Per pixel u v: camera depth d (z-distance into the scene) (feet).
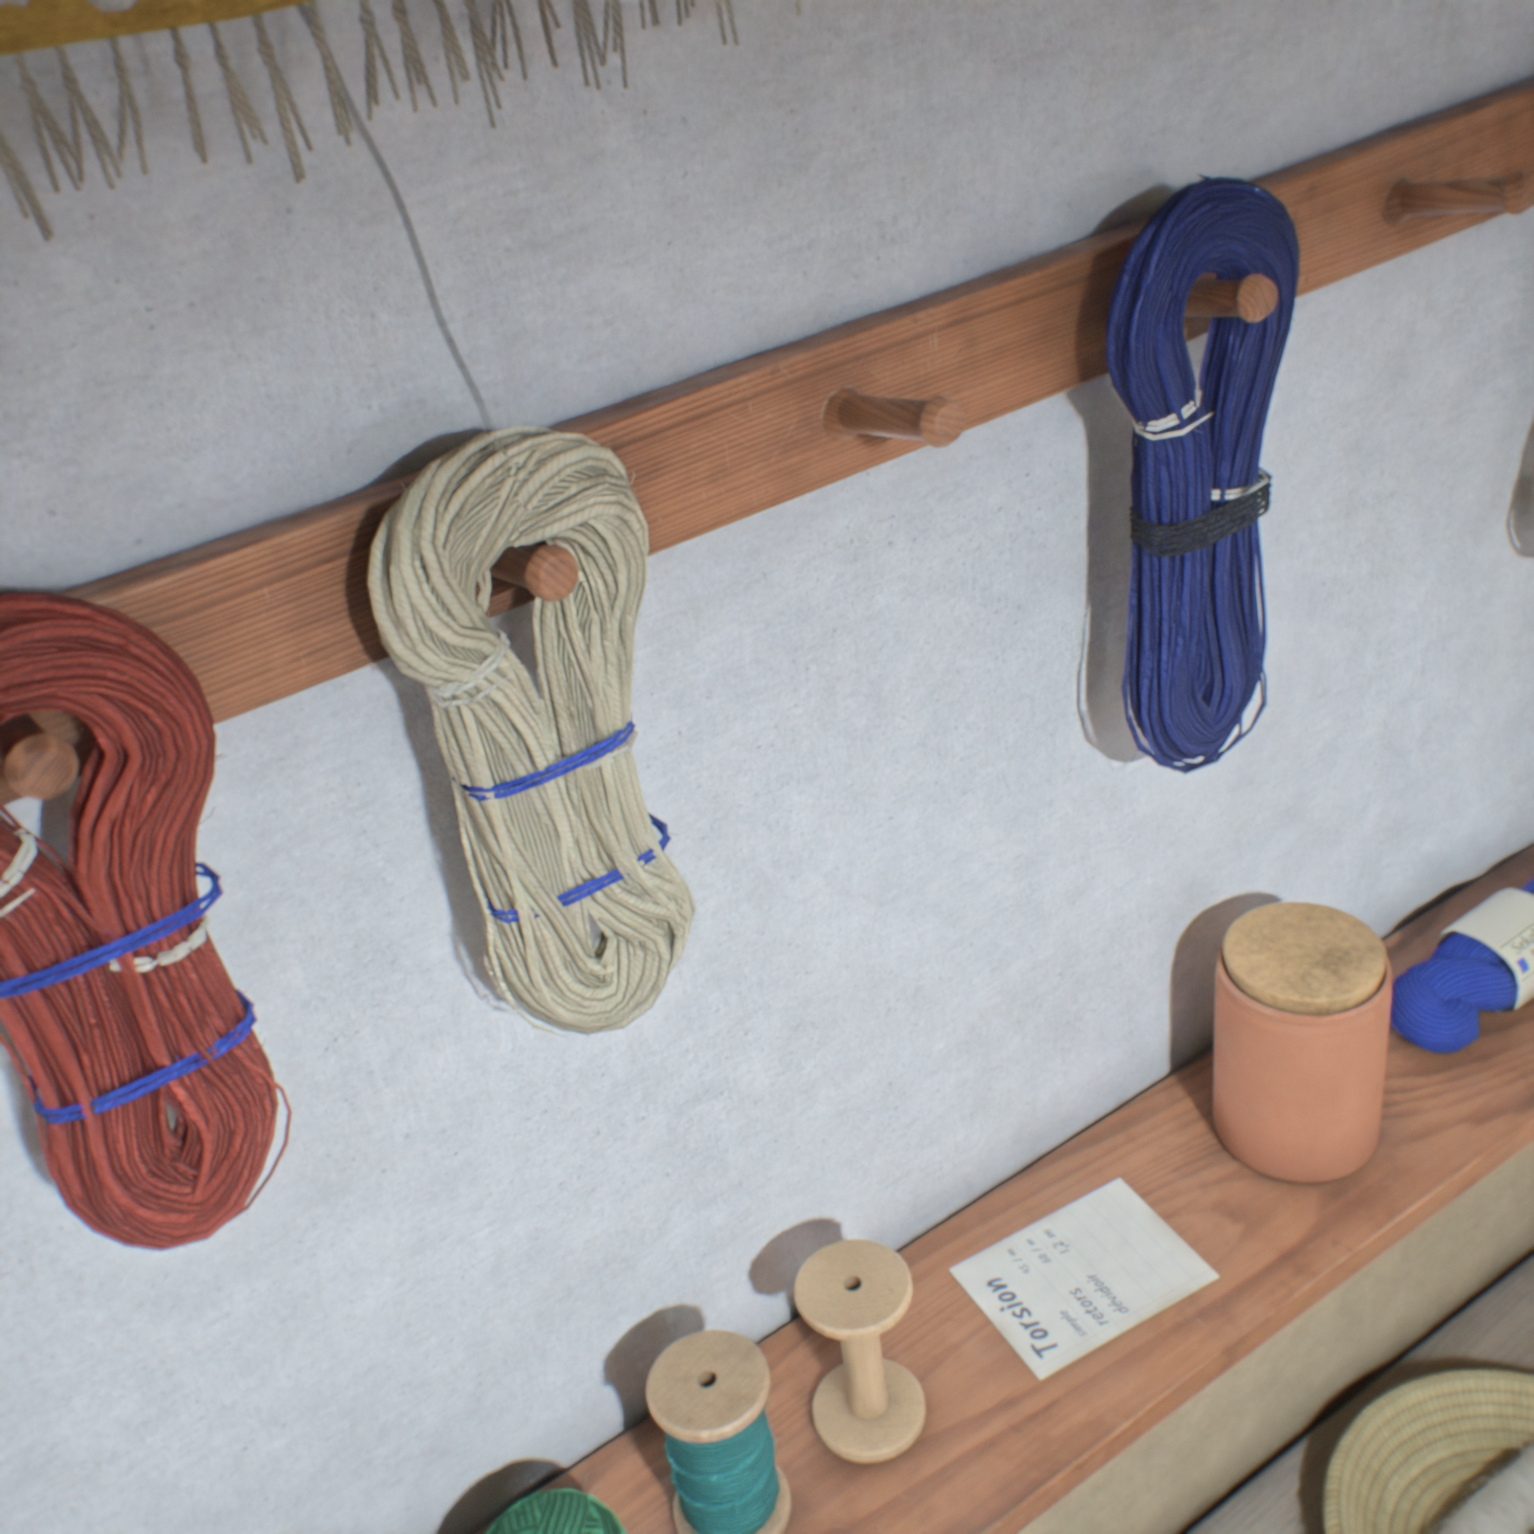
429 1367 3.169
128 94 1.888
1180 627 3.179
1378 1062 3.755
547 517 2.309
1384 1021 3.708
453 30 2.069
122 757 2.138
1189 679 3.250
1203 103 3.078
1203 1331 3.576
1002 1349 3.590
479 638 2.335
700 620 2.870
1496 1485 5.015
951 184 2.828
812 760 3.139
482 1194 3.080
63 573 2.252
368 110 2.032
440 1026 2.881
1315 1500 5.164
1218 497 3.139
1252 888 4.133
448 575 2.247
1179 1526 5.182
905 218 2.801
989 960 3.662
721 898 3.139
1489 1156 3.902
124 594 2.225
